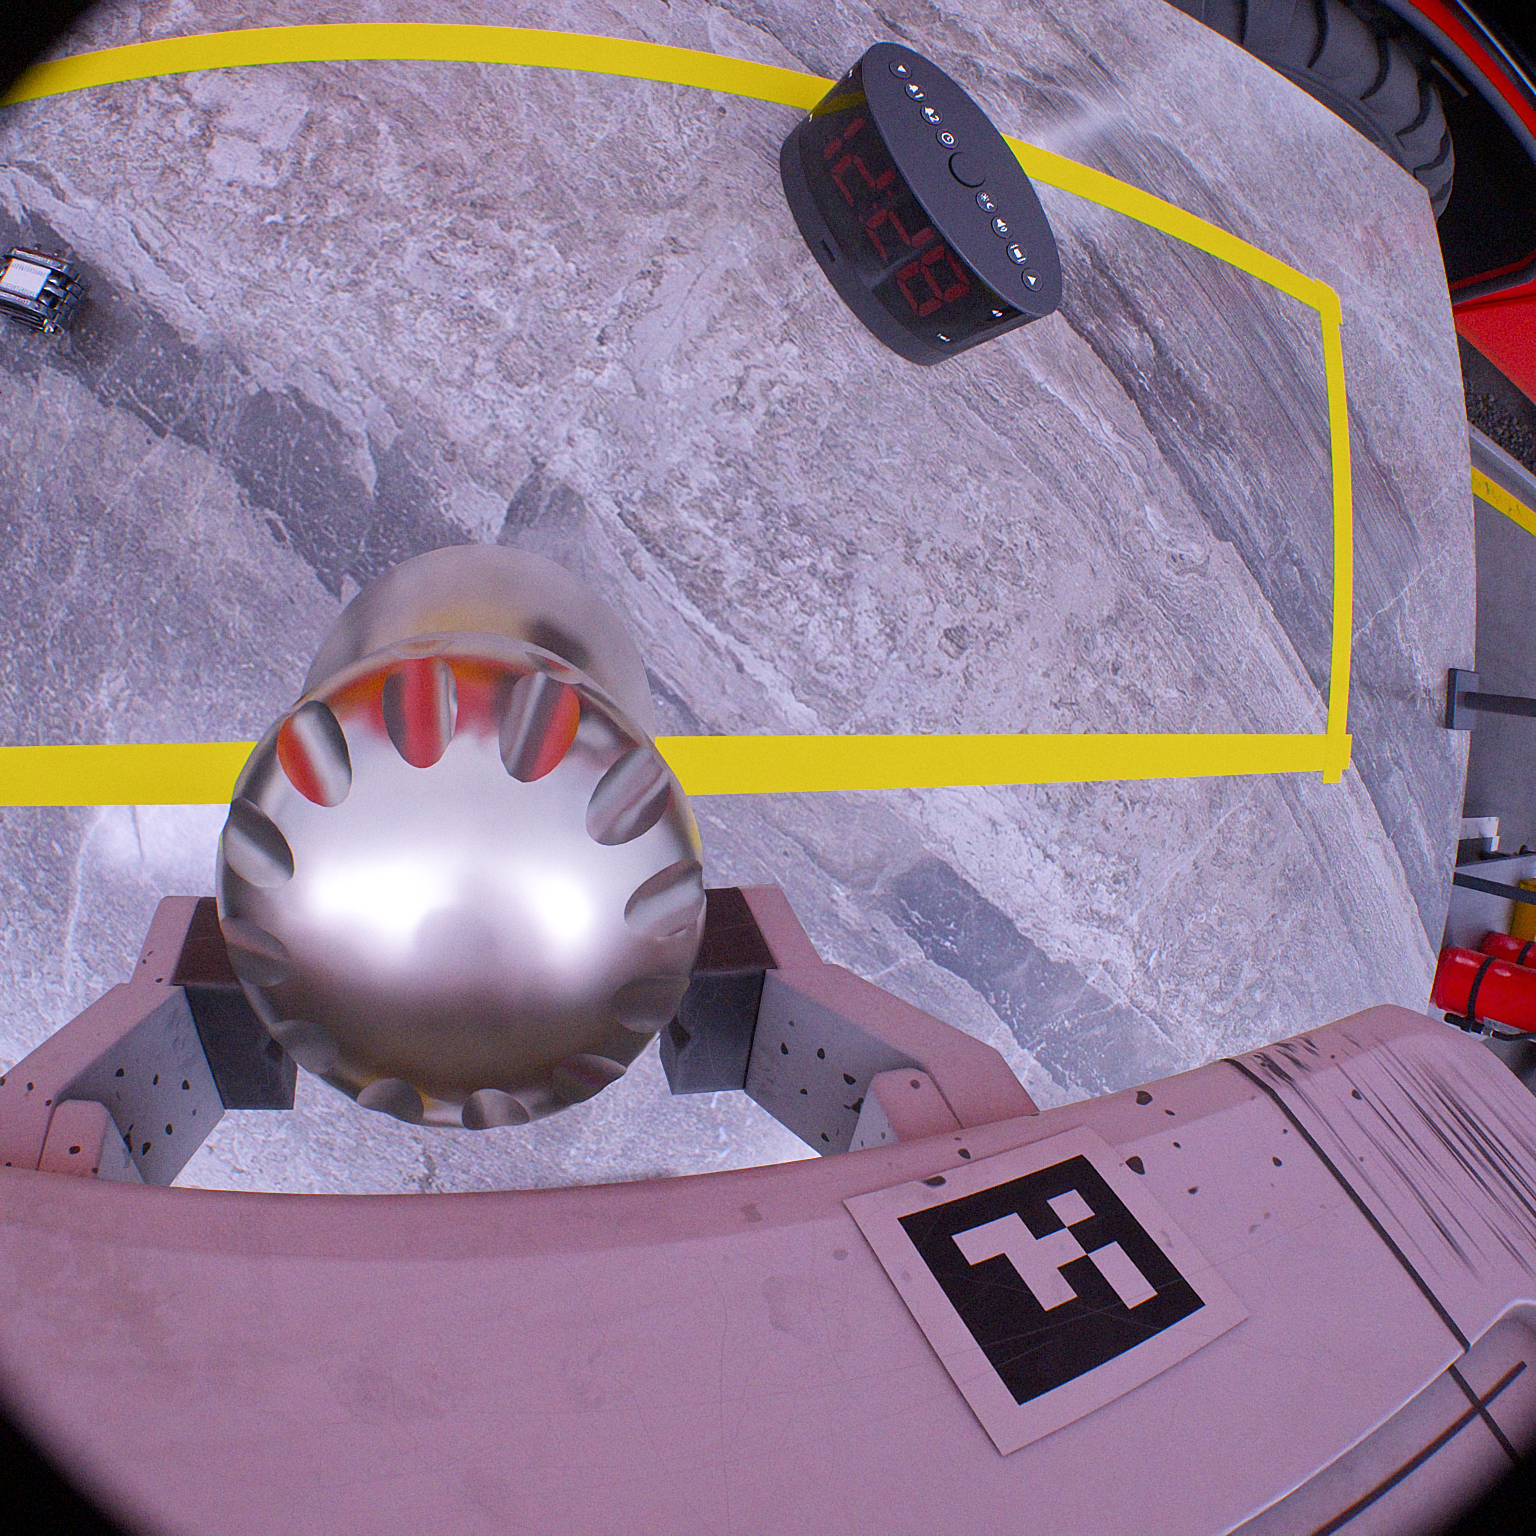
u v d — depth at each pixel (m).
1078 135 0.502
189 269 0.328
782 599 0.464
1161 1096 0.067
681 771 0.455
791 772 0.477
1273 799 0.626
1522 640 2.125
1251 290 0.574
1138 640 0.555
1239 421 0.576
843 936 0.500
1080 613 0.535
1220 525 0.575
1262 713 0.610
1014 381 0.501
